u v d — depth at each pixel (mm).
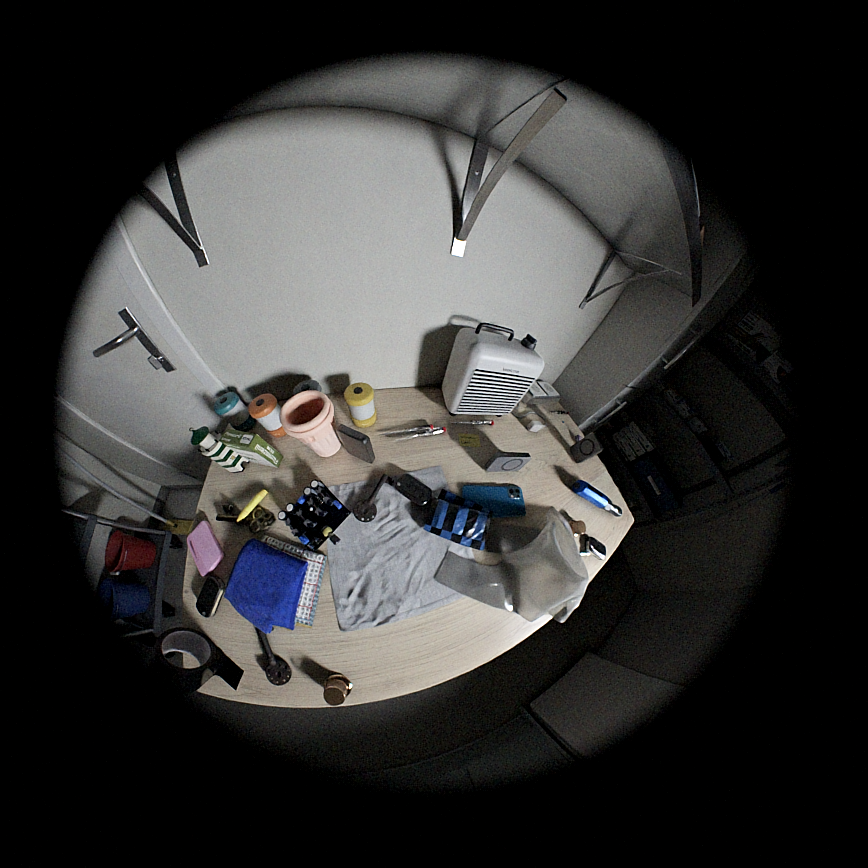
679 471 532
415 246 214
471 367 313
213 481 223
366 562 224
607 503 314
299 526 231
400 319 328
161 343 134
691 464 460
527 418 513
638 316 294
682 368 483
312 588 175
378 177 113
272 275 177
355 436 260
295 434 219
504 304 341
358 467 327
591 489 327
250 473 261
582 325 426
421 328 359
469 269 264
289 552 196
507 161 75
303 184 92
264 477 266
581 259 243
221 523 186
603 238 190
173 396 223
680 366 493
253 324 224
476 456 391
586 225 174
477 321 372
